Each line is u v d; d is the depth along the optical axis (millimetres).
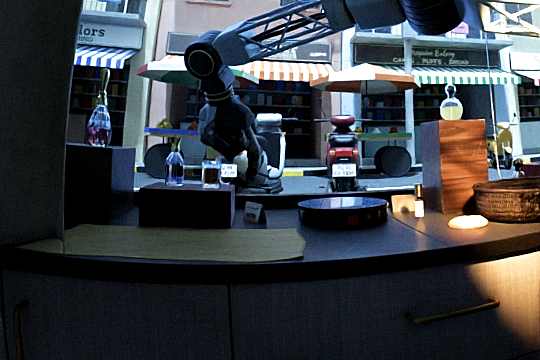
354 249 680
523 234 744
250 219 899
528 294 719
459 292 677
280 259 597
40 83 501
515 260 733
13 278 421
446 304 661
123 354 452
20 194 428
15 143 434
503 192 859
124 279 484
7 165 413
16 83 449
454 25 740
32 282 432
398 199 1090
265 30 823
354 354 580
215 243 668
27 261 431
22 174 439
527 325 698
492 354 657
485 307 647
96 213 729
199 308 522
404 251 665
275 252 639
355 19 757
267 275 567
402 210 1077
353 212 881
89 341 438
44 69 512
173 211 779
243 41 771
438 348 629
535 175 1202
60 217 481
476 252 698
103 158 772
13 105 439
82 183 737
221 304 537
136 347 464
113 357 444
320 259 612
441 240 737
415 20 729
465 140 1114
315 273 594
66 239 543
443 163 1072
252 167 859
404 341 615
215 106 804
